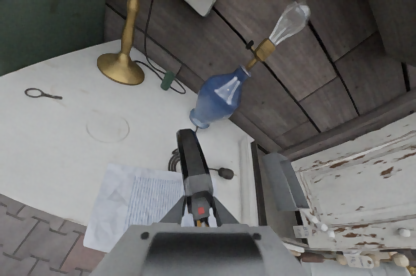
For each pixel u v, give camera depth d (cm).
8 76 18.6
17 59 23.8
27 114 18.3
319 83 41.8
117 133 26.3
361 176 41.9
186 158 16.4
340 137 51.4
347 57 34.6
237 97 33.2
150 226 9.2
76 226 57.8
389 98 39.2
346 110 46.4
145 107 34.2
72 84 25.2
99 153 22.5
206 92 33.1
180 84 49.6
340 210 42.4
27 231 46.8
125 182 22.7
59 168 18.1
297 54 37.3
